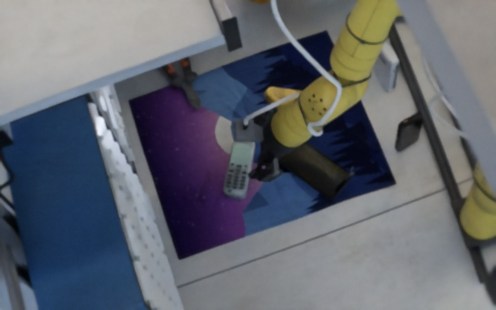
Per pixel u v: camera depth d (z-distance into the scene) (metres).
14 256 1.125
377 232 1.573
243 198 1.629
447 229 1.557
